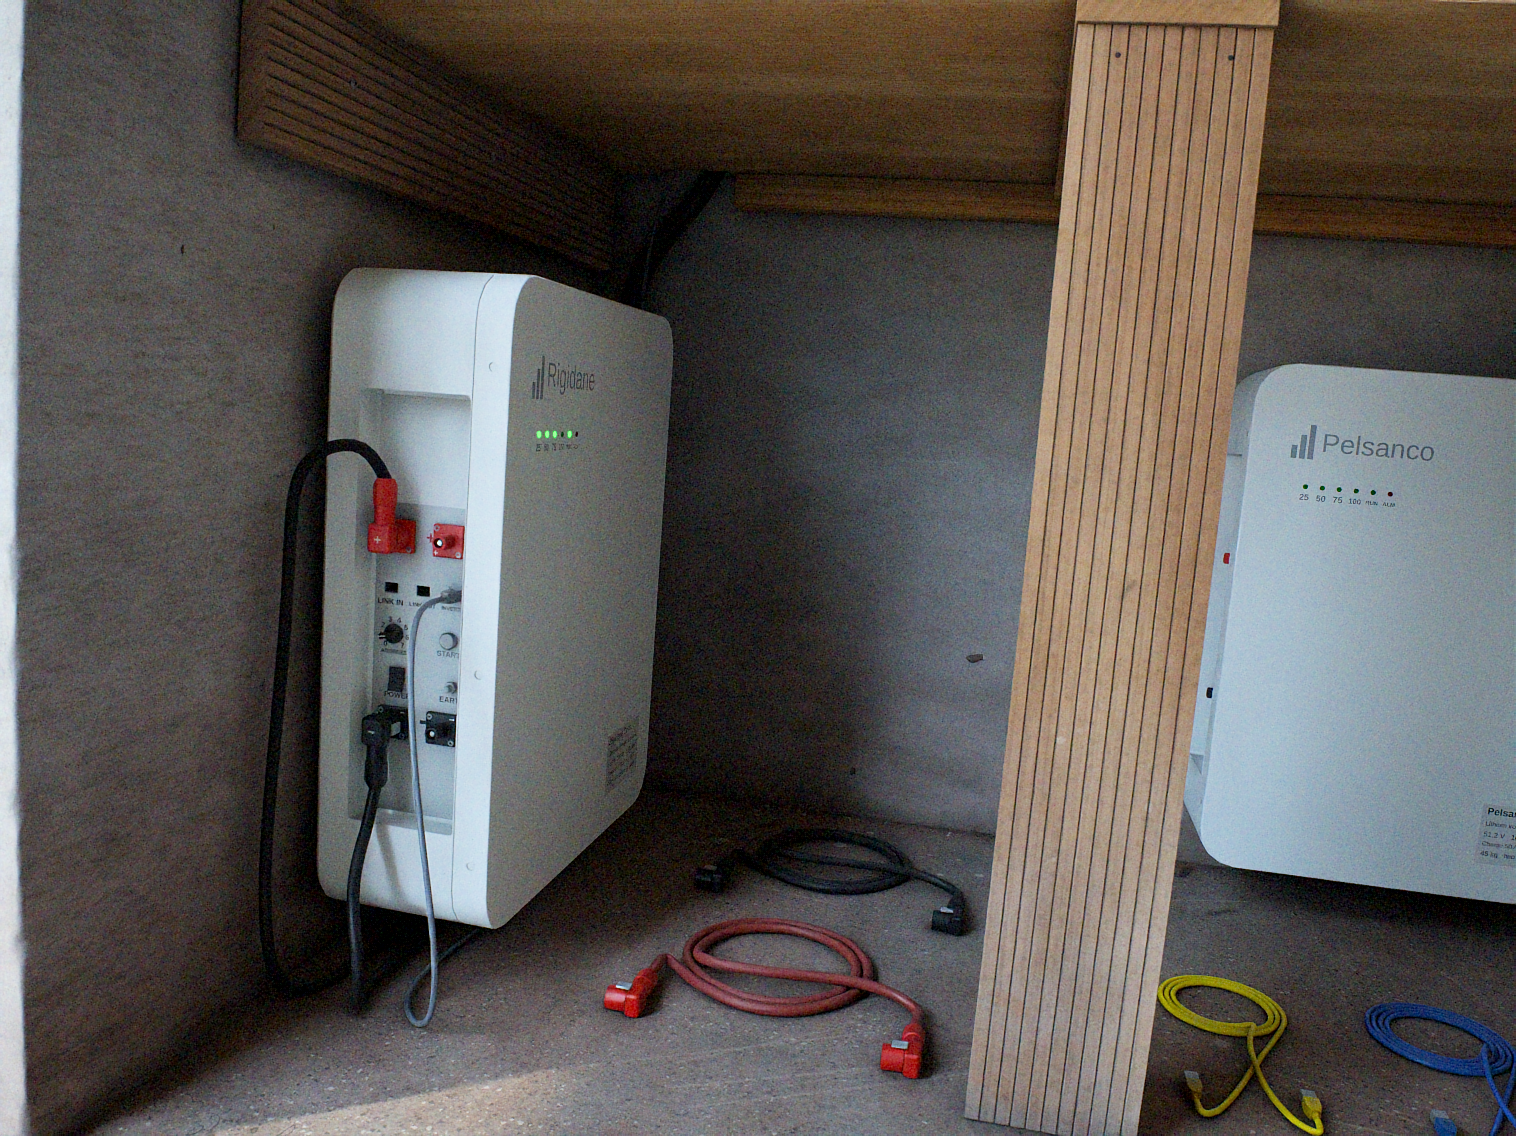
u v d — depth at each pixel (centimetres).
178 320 87.2
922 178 152.8
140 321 83.3
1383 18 83.2
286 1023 101.7
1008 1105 94.6
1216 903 145.3
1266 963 128.9
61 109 74.2
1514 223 138.4
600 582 125.4
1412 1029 115.4
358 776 107.5
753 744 170.7
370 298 100.7
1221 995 120.5
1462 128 108.4
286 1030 100.6
